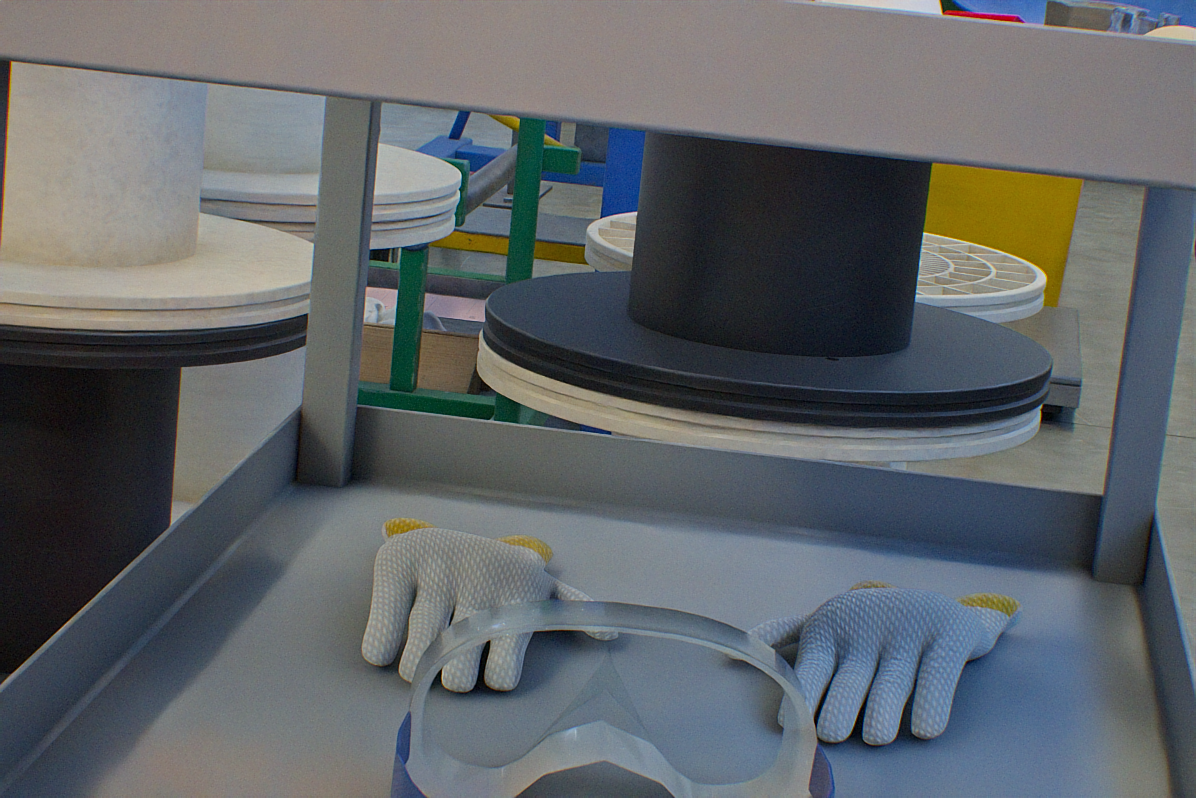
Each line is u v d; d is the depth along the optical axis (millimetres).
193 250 2245
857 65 927
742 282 2083
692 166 2089
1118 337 4946
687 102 935
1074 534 1647
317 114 2677
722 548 1617
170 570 1405
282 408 2730
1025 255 4855
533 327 2100
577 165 3997
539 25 936
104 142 2146
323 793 1198
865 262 2092
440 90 944
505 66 940
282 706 1296
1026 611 1553
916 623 1375
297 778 1211
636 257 2157
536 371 2072
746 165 2067
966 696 1402
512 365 2098
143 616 1364
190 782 1196
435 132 6576
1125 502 1614
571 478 1675
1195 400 4500
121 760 1213
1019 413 2086
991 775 1296
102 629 1295
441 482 1685
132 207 2168
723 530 1654
